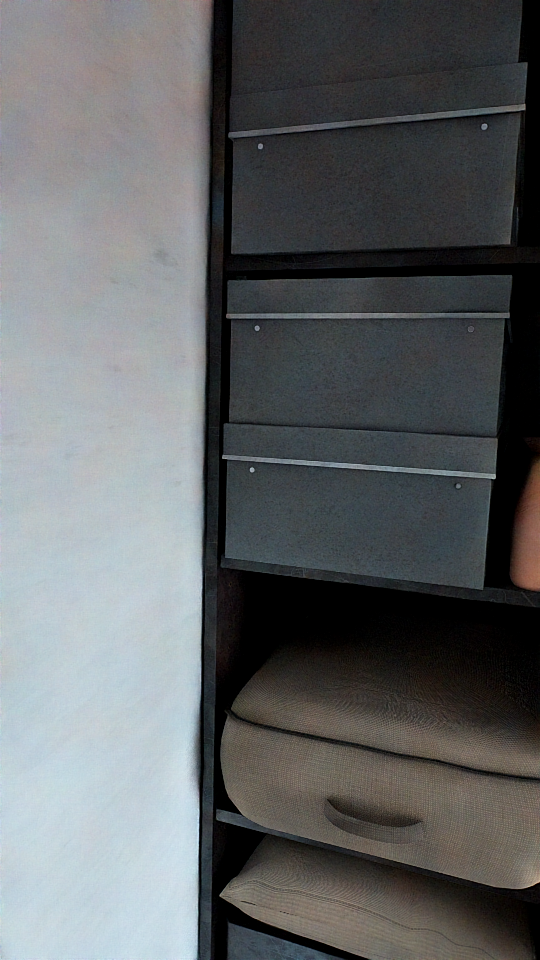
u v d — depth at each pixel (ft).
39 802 2.077
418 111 2.465
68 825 2.230
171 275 2.587
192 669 3.032
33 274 1.873
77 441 2.117
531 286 3.040
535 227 4.117
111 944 2.550
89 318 2.126
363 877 3.108
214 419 2.935
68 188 1.984
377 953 2.985
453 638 3.699
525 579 2.607
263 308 2.760
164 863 2.918
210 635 3.076
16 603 1.911
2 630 1.866
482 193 2.442
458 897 3.021
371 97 2.512
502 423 3.428
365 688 3.073
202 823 3.219
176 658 2.875
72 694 2.195
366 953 3.014
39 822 2.085
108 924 2.518
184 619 2.918
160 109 2.423
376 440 2.666
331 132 2.589
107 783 2.436
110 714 2.419
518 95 2.353
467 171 2.449
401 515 2.684
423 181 2.503
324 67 2.576
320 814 2.908
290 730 2.922
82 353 2.107
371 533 2.735
